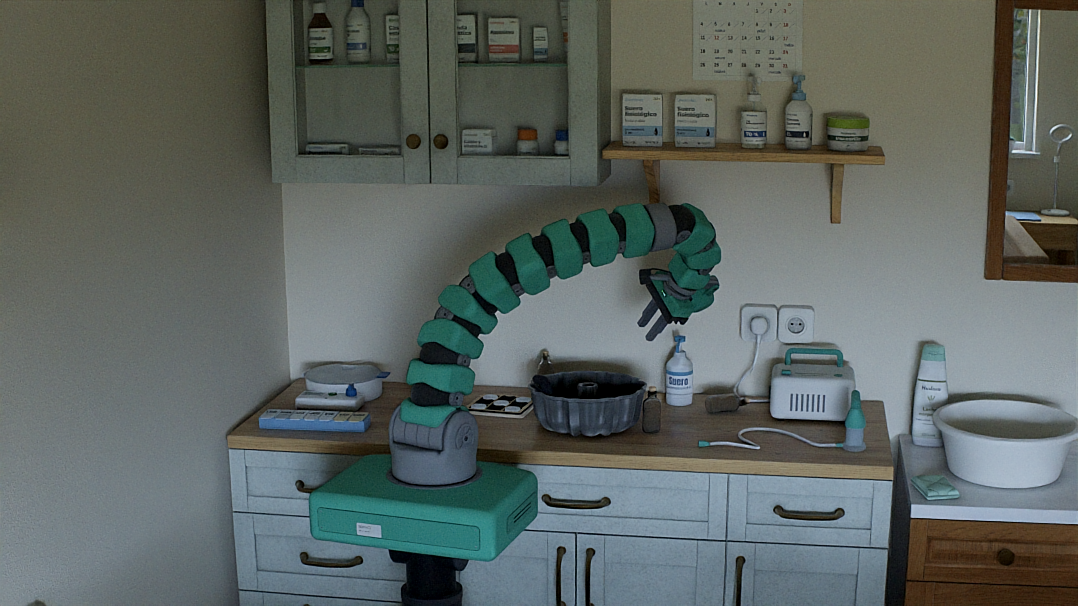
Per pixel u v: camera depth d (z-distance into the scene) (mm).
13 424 2433
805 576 3133
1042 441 3048
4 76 2351
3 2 2331
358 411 3477
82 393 2677
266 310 3610
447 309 2879
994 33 3265
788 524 3112
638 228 2861
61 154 2559
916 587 3083
